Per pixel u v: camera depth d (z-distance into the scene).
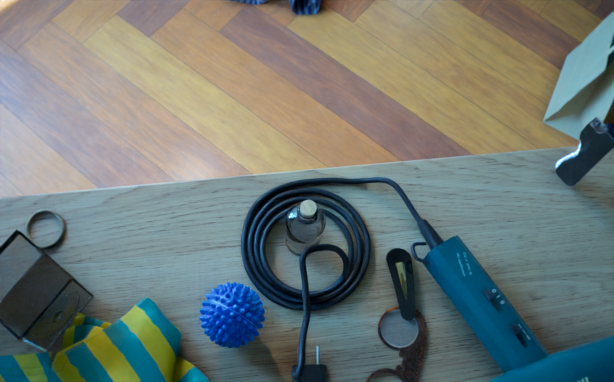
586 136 0.640
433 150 1.585
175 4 1.725
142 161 1.530
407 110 1.628
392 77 1.665
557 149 0.739
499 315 0.605
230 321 0.577
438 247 0.639
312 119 1.601
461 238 0.687
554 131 1.629
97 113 1.576
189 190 0.692
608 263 0.684
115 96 1.598
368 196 0.701
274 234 0.678
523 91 1.673
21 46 1.647
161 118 1.580
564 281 0.674
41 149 1.528
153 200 0.685
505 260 0.680
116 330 0.602
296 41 1.694
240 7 1.731
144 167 1.524
